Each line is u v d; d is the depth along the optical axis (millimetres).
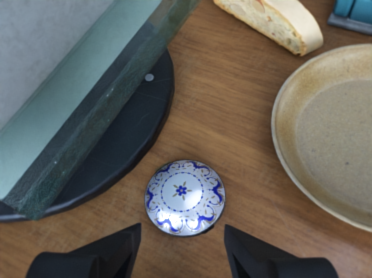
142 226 239
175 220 218
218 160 254
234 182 245
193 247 228
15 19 153
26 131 186
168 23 328
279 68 286
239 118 269
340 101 259
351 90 262
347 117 252
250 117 268
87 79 213
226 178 247
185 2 339
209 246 226
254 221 230
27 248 242
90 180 248
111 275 130
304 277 107
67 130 264
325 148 243
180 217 217
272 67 288
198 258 224
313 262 112
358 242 215
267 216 231
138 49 299
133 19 230
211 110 276
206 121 272
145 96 275
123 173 254
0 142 174
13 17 152
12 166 188
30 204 246
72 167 253
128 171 257
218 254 223
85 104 272
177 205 219
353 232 219
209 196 222
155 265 225
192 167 234
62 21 177
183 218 217
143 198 248
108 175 249
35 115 187
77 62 199
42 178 252
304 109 260
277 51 295
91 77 216
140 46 301
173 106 282
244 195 239
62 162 255
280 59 290
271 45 299
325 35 296
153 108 270
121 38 227
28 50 166
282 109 248
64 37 183
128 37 233
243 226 230
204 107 278
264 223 229
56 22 174
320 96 263
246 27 312
